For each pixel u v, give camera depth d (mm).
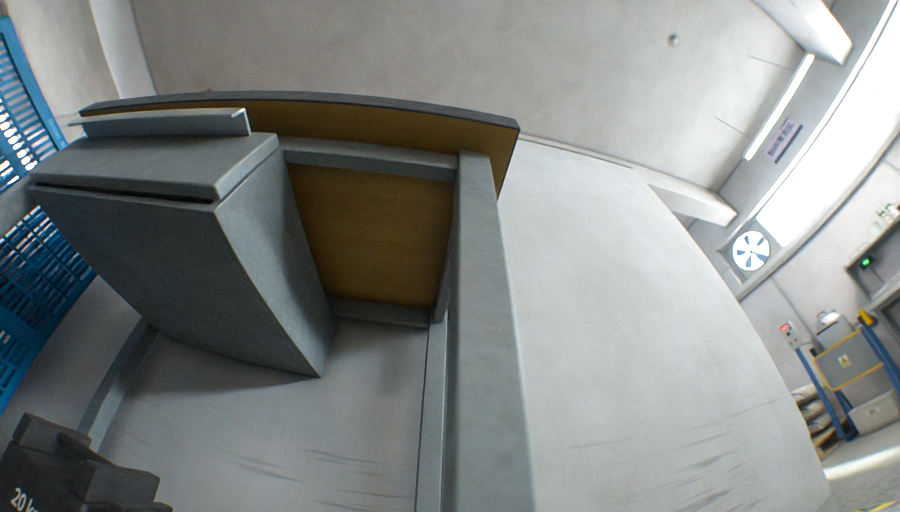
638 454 470
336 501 349
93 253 235
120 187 176
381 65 2200
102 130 213
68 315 375
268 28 1847
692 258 1087
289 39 1949
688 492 399
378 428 457
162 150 212
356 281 536
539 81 2289
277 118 294
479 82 2323
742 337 770
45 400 231
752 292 2385
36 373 249
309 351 435
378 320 572
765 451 452
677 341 719
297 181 365
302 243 378
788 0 1009
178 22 1604
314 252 476
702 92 2141
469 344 148
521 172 1326
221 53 1927
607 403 557
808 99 1625
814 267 1664
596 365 630
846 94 1229
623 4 1707
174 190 185
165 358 424
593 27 1890
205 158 211
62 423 228
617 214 1220
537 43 2042
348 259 488
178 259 236
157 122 224
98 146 201
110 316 429
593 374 610
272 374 480
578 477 433
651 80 2155
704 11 1585
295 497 335
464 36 2028
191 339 426
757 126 2269
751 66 1817
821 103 1485
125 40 1429
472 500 92
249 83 2195
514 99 2429
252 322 332
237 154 223
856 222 1245
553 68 2191
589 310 759
